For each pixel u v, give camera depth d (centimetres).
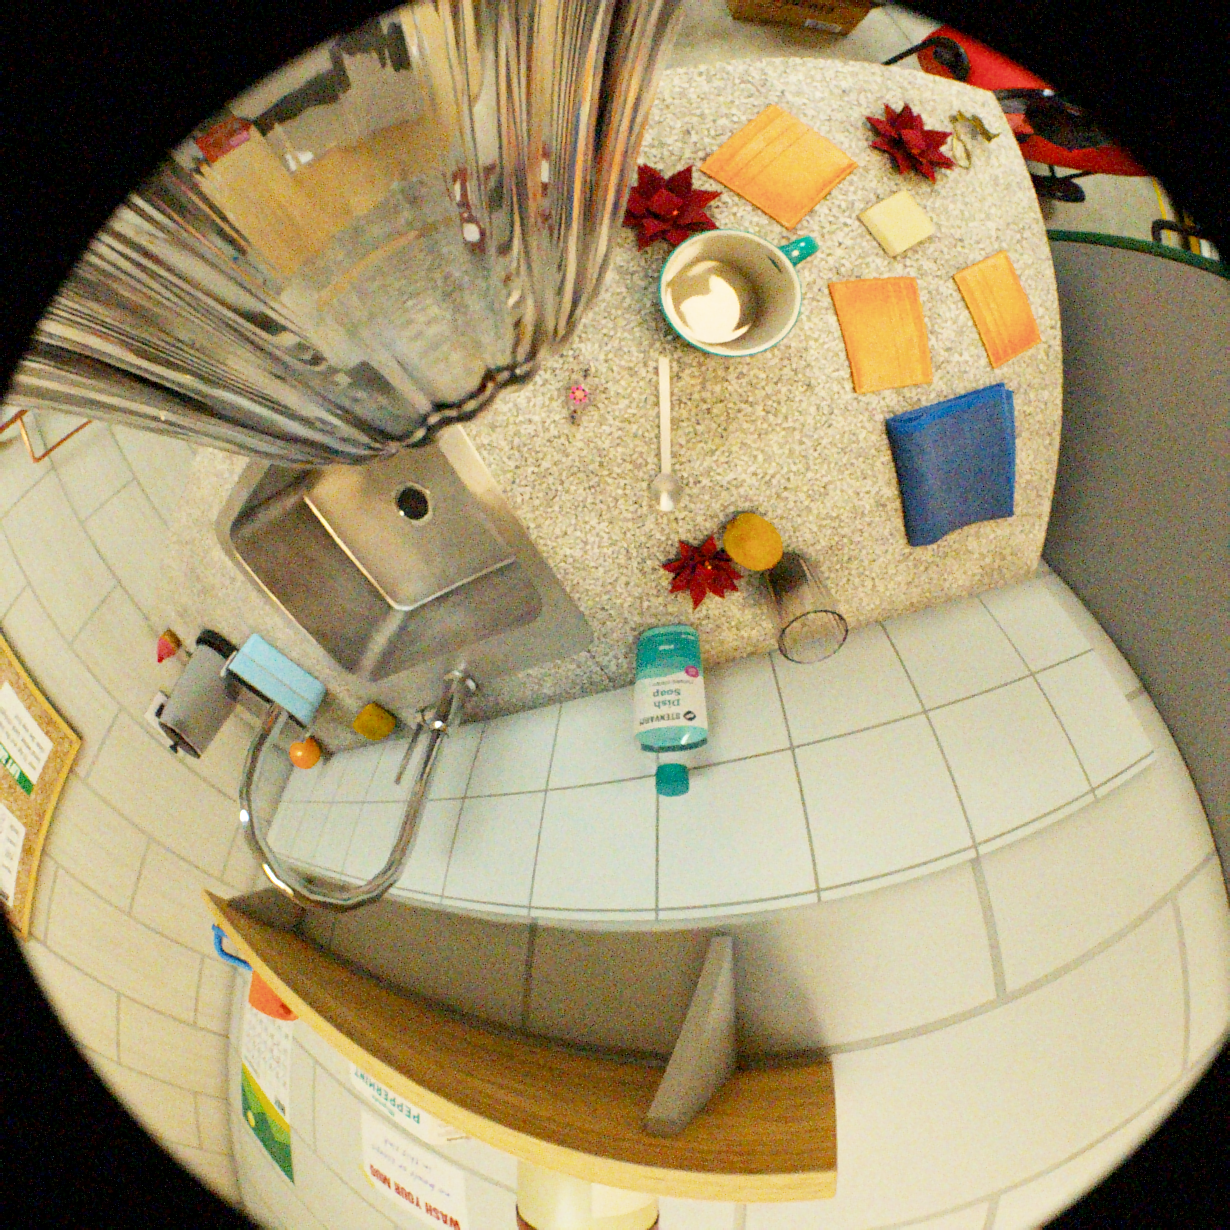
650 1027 25.3
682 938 30.7
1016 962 16.2
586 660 50.2
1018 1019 12.5
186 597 39.7
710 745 43.0
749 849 33.5
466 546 56.3
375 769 64.8
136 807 31.8
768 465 31.6
